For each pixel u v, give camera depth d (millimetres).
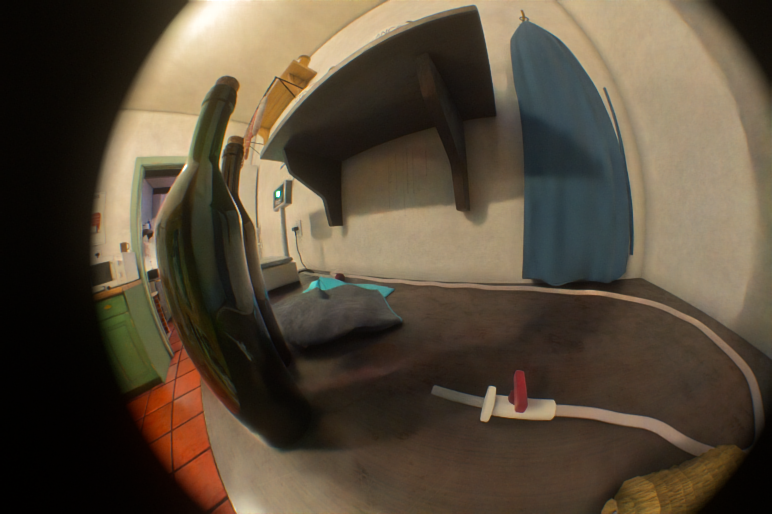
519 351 179
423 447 73
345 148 436
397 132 411
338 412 91
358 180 517
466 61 178
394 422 94
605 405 71
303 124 247
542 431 74
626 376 87
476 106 316
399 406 112
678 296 151
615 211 270
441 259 471
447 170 424
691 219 119
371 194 508
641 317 160
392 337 225
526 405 76
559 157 291
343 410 95
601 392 86
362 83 196
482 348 195
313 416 76
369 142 438
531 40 224
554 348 170
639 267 299
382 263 536
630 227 253
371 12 345
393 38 115
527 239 346
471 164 404
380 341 213
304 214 658
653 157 197
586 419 68
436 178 437
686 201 126
